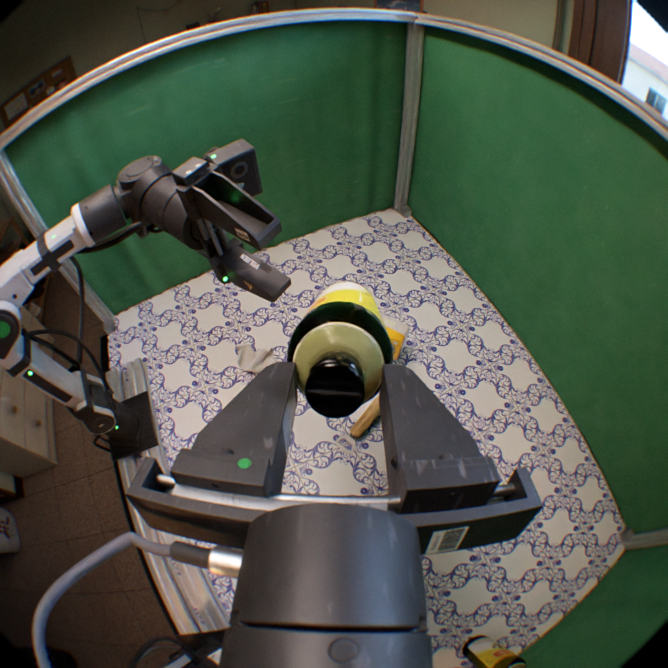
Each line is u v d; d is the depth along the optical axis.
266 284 0.298
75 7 0.703
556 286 0.543
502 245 0.654
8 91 0.867
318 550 0.066
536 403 0.617
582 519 0.452
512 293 0.682
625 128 0.242
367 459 0.588
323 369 0.141
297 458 0.595
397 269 0.837
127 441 0.562
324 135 0.689
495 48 0.369
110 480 1.188
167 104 0.465
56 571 0.846
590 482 0.495
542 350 0.638
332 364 0.141
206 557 0.081
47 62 0.950
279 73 0.513
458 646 0.347
